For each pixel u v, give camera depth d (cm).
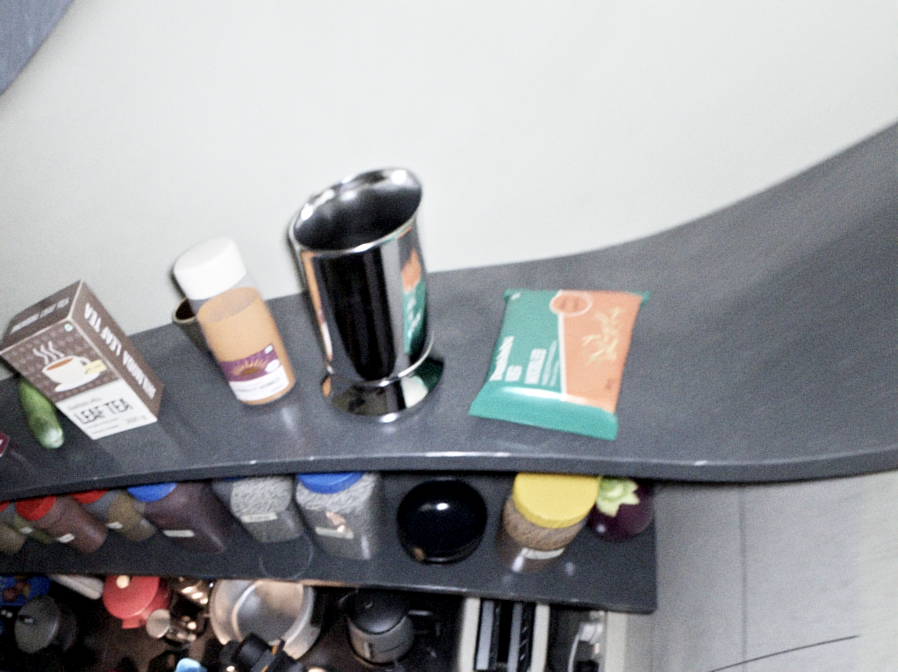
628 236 28.6
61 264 41.8
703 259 26.2
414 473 64.2
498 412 29.6
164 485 58.6
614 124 24.1
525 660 75.0
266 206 33.0
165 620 125.6
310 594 96.0
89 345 35.8
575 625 87.3
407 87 24.0
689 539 44.4
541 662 72.5
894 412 21.2
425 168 27.6
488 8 21.6
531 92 23.5
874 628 24.1
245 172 30.3
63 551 93.0
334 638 108.6
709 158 25.0
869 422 21.4
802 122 24.2
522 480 43.9
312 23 22.6
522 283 31.7
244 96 25.6
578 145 25.0
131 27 23.9
